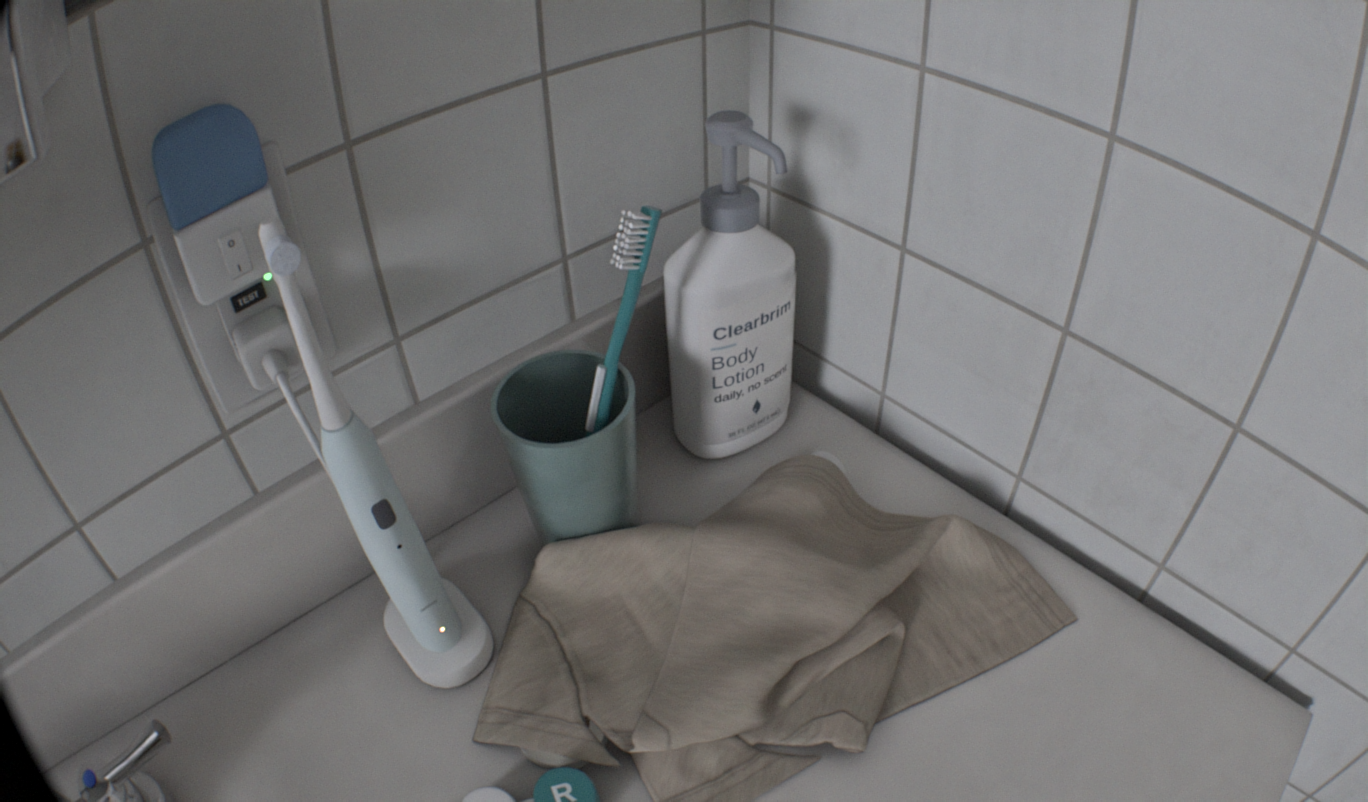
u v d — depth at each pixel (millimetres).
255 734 297
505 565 407
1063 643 363
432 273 361
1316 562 290
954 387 447
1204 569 352
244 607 328
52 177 186
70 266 208
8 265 180
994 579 398
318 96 274
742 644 343
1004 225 372
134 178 220
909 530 413
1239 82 244
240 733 295
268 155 264
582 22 356
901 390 483
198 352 272
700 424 456
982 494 466
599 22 363
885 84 388
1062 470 408
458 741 317
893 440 509
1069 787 295
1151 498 366
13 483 204
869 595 359
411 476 388
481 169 356
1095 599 384
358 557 381
